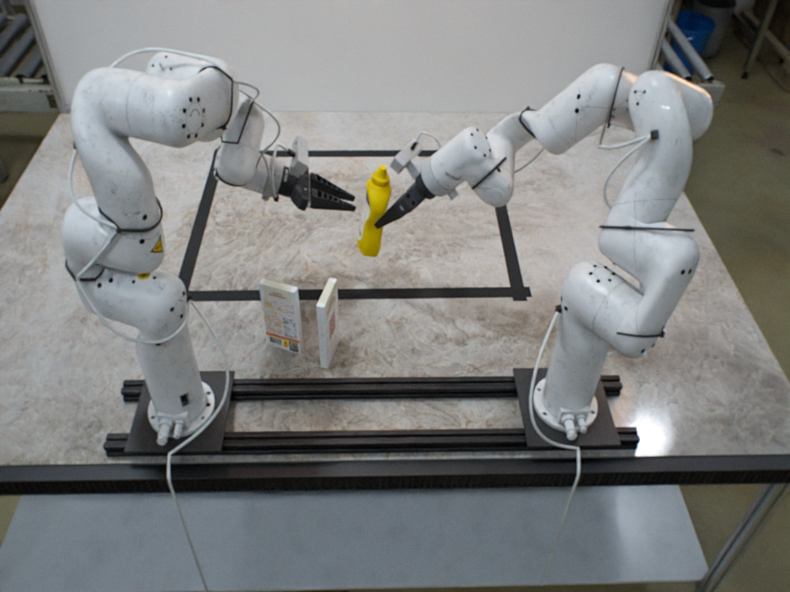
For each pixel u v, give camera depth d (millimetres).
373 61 2041
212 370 1403
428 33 1991
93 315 1505
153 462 1249
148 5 1915
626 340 1052
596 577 1711
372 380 1354
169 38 1977
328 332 1364
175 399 1200
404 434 1268
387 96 2115
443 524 1801
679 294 1032
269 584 1680
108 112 918
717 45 4261
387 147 2006
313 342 1463
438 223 1760
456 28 1984
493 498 1858
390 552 1744
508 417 1337
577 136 1156
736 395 1388
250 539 1760
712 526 2067
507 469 1259
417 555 1740
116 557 1719
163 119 896
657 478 1285
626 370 1428
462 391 1352
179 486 1253
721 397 1383
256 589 1672
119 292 1064
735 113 3823
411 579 1697
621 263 1062
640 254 1026
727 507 2113
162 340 1092
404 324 1506
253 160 1276
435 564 1725
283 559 1725
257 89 1100
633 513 1836
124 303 1064
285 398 1350
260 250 1670
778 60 4219
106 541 1748
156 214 1001
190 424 1250
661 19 1977
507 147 1302
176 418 1226
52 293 1550
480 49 2027
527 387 1343
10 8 4082
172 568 1703
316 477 1241
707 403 1372
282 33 1978
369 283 1596
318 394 1350
